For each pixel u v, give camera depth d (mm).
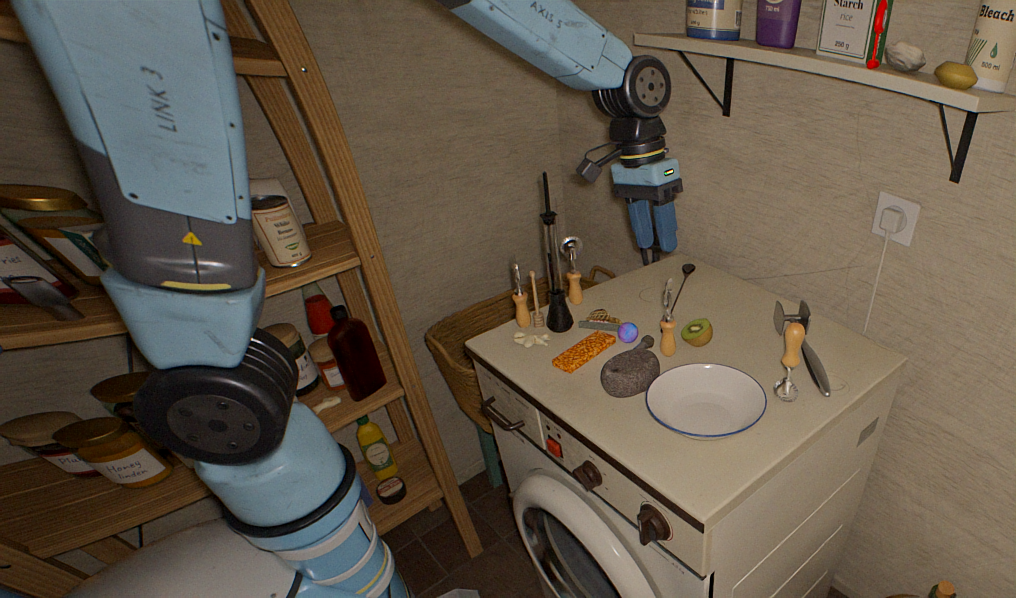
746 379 846
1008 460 1092
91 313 715
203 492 892
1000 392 1028
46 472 882
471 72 1139
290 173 977
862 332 1136
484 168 1306
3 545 747
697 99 1088
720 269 1322
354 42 950
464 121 1193
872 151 928
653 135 678
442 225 1304
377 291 988
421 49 1036
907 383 1158
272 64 696
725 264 1303
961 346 1032
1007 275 900
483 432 1642
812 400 895
